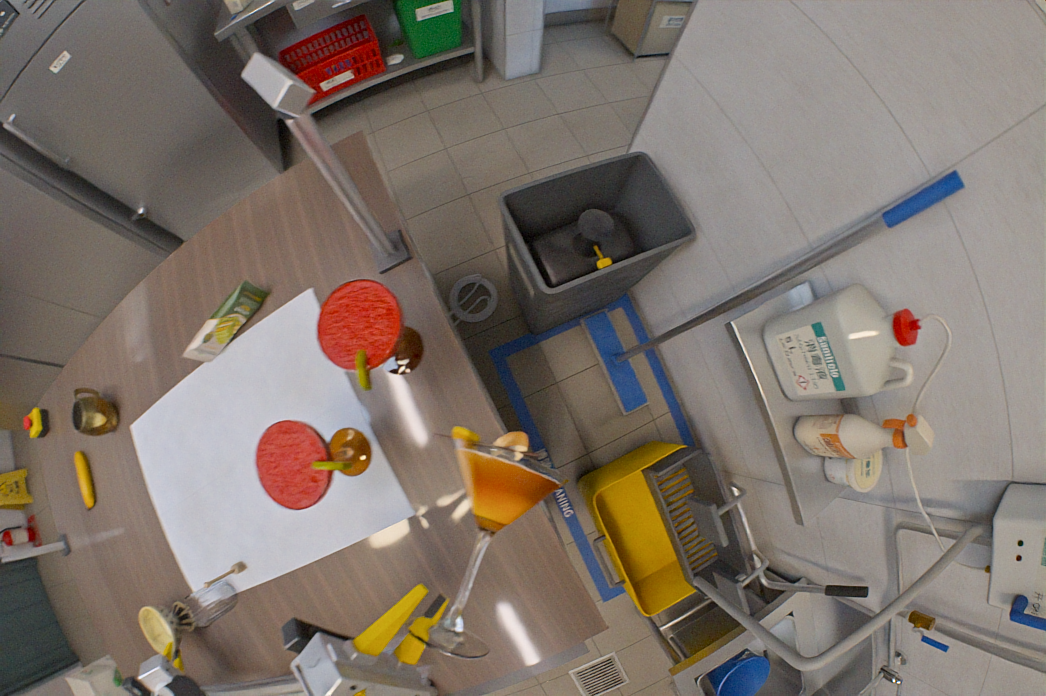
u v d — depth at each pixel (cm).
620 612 129.9
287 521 52.2
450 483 54.5
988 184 18.6
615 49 170.8
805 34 33.4
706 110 65.0
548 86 163.2
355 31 125.6
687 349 123.5
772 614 84.2
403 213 149.5
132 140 67.6
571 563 53.5
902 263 38.4
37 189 41.7
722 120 62.5
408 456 54.8
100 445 50.7
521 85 162.6
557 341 144.2
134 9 32.1
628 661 126.3
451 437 33.3
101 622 42.5
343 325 39.5
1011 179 14.8
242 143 103.5
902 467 47.8
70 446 49.5
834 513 71.4
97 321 108.8
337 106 157.8
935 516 39.3
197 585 48.6
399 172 152.4
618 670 125.2
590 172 90.0
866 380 40.7
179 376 54.4
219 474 52.4
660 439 140.5
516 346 143.3
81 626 100.4
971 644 21.5
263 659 47.3
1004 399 23.8
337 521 52.7
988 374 26.5
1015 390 21.6
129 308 55.6
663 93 74.1
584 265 103.6
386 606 51.1
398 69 133.8
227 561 50.1
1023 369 19.9
